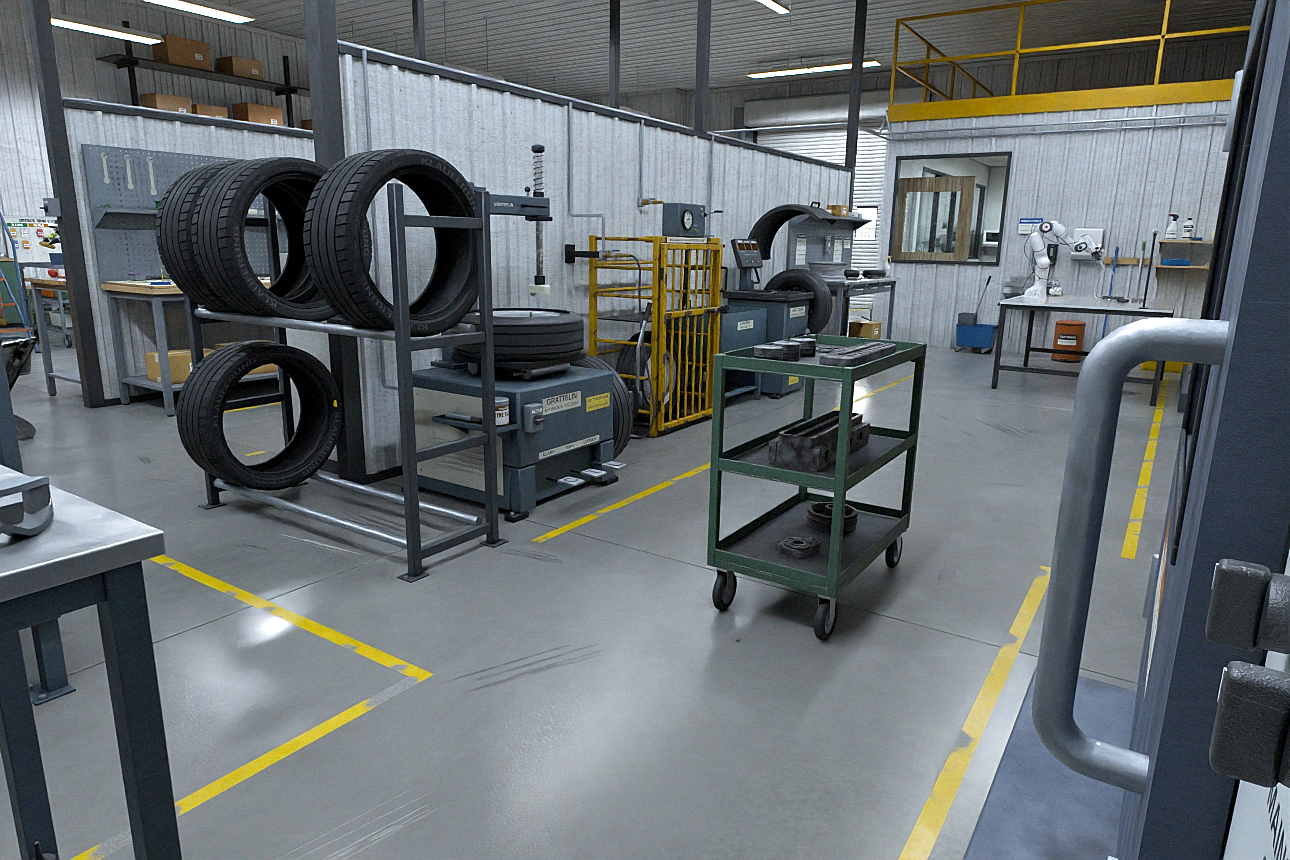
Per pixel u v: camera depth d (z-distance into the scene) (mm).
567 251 5172
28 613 867
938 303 10103
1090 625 2725
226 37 12599
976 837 841
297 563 3119
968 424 5797
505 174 4647
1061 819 870
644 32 12801
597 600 2846
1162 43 8379
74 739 2013
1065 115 8987
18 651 1239
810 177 8233
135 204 5806
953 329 10066
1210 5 10912
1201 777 365
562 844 1693
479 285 3105
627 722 2127
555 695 2247
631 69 15640
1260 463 332
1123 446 5230
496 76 12223
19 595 834
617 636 2589
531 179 4842
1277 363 323
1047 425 5812
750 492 4116
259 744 2006
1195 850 372
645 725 2115
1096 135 8843
